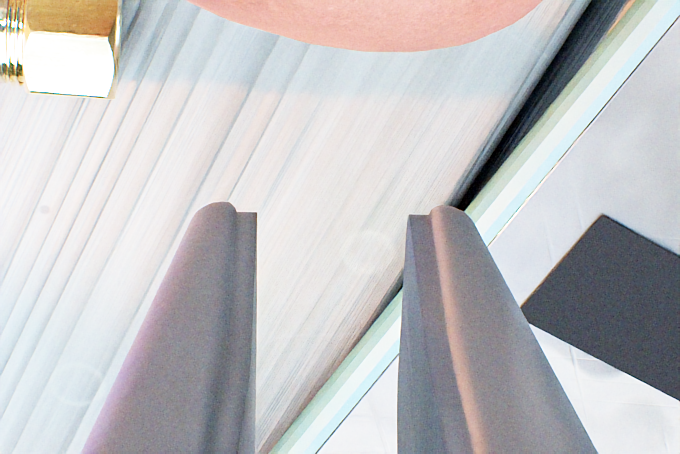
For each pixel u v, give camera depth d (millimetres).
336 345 265
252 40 233
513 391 64
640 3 226
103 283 256
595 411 261
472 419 63
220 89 238
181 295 70
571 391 259
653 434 264
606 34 237
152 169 245
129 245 253
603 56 229
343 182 248
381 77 238
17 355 264
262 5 174
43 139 241
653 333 252
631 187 237
